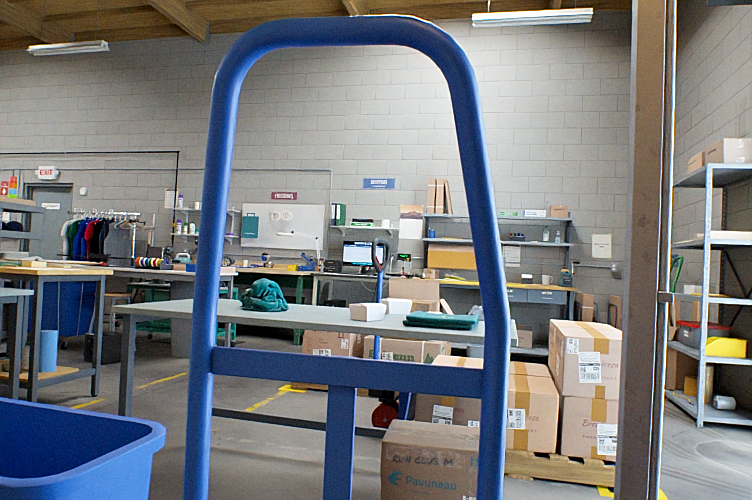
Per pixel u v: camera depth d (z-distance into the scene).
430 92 6.935
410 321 2.089
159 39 7.960
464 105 0.488
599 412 2.592
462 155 0.506
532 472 2.619
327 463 0.585
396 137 7.021
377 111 7.097
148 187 7.908
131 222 7.955
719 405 3.899
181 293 5.323
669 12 0.817
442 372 0.561
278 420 2.801
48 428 0.890
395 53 7.065
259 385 4.328
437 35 0.477
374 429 2.675
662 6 0.808
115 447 0.856
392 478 2.196
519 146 6.638
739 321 4.176
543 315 6.497
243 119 7.568
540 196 6.556
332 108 7.252
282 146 7.408
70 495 0.647
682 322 4.333
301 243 7.257
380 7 7.083
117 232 7.543
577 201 6.449
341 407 0.584
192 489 0.591
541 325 6.498
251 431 3.158
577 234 6.438
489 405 0.539
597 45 6.456
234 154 7.583
